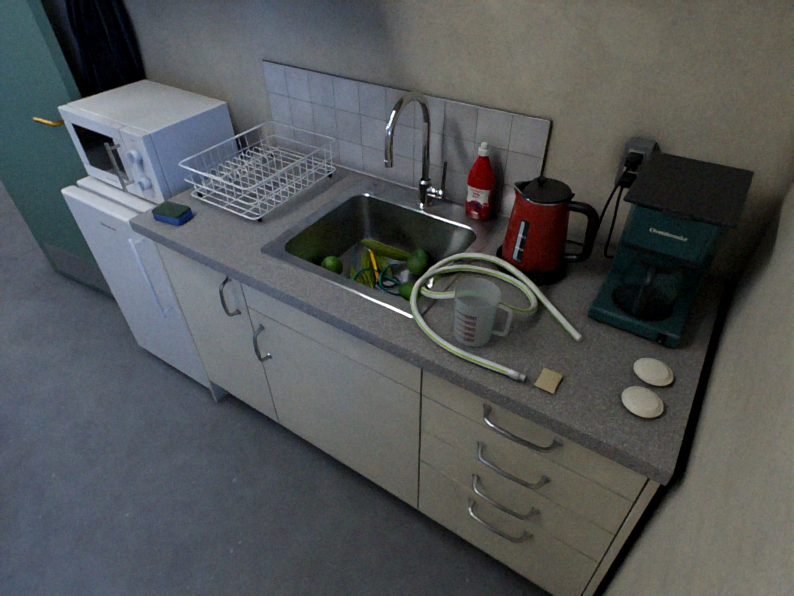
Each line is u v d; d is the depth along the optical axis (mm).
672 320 1096
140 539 1709
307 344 1417
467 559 1640
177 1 1778
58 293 2696
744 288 1093
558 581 1366
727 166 1044
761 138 1060
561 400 988
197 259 1413
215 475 1879
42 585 1611
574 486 1102
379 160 1652
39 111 1942
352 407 1476
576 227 1402
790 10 934
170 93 1790
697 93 1078
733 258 1221
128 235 1710
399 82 1460
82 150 1779
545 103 1262
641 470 905
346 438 1617
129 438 2008
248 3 1608
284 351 1520
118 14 1959
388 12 1361
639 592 865
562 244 1219
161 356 2238
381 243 1580
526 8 1169
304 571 1621
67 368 2294
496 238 1415
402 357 1124
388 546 1674
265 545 1684
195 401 2139
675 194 964
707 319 1154
